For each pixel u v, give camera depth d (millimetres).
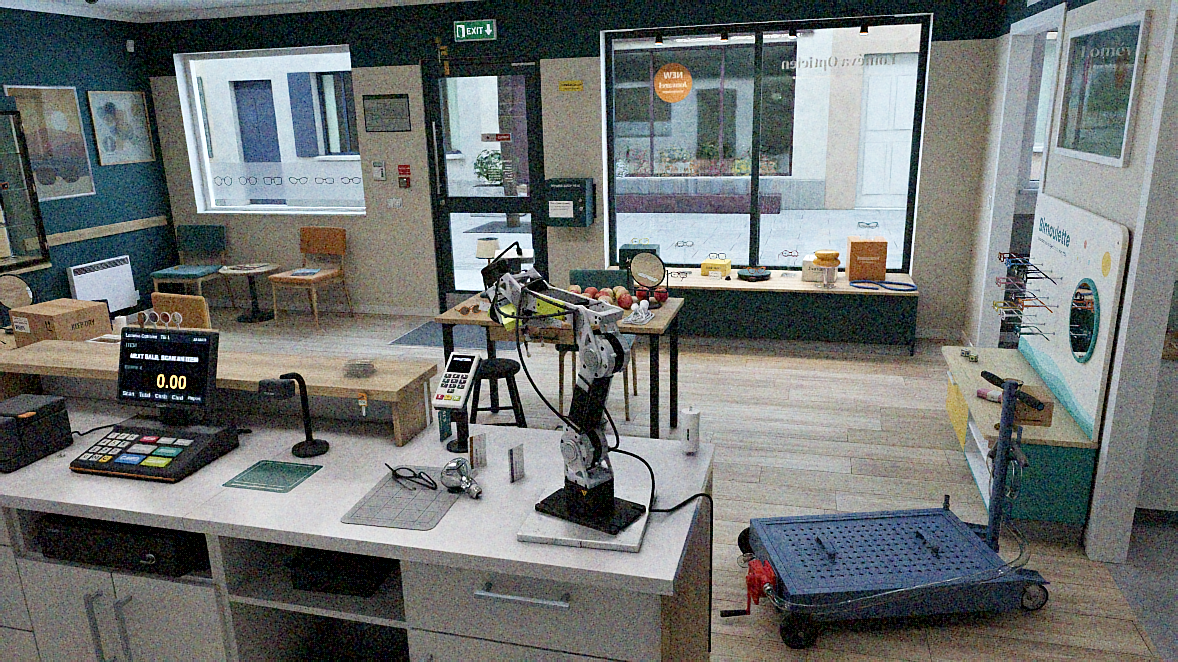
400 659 2177
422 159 6958
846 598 2734
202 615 1923
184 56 7455
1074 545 3311
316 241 7298
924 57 5864
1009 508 2986
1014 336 6054
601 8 6226
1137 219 2896
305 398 2100
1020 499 3314
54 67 6538
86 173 6867
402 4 6623
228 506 1849
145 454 2047
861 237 6164
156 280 7329
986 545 2982
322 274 6993
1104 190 3277
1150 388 2974
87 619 2037
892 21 5858
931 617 2877
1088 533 3231
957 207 5931
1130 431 3032
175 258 7874
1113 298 3023
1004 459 2912
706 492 2017
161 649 1993
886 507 3663
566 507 1733
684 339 6246
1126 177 3050
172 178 7695
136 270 7428
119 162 7166
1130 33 3072
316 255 7499
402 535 1701
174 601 1936
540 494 1865
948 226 5982
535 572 1591
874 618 2880
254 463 2075
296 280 6886
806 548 3006
